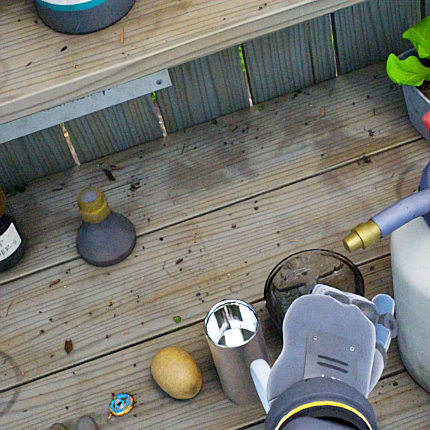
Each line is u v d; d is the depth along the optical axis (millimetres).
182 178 1236
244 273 1147
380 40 1272
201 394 1072
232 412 1056
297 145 1237
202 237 1183
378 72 1282
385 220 837
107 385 1095
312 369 701
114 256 1170
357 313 742
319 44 1249
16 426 1084
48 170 1269
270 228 1176
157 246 1186
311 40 1241
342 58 1275
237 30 918
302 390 669
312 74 1280
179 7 937
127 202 1228
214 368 1087
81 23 924
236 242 1172
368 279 1119
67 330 1141
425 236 901
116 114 1237
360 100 1261
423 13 1269
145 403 1076
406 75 1138
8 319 1161
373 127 1235
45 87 906
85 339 1131
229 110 1283
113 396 1086
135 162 1261
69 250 1202
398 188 1180
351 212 1171
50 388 1103
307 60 1261
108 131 1252
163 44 914
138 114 1247
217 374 1082
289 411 666
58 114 1209
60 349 1129
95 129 1244
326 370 703
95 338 1130
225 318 1022
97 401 1086
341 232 1158
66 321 1148
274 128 1257
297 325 725
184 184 1230
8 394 1107
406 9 1248
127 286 1161
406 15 1255
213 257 1166
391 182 1186
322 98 1272
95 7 914
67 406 1087
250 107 1282
